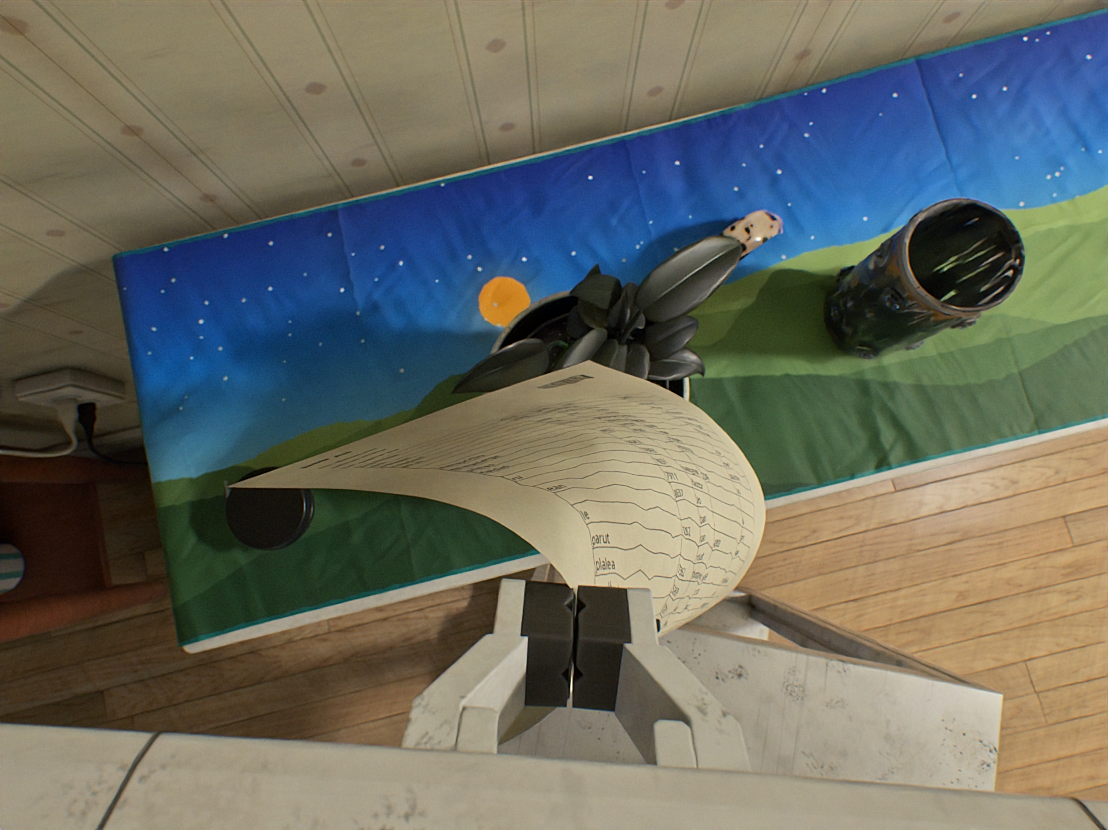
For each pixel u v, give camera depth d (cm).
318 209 64.5
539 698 13.9
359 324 63.1
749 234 58.5
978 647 135.4
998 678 134.6
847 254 63.1
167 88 48.0
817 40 61.3
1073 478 139.1
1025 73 64.9
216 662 137.6
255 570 60.5
